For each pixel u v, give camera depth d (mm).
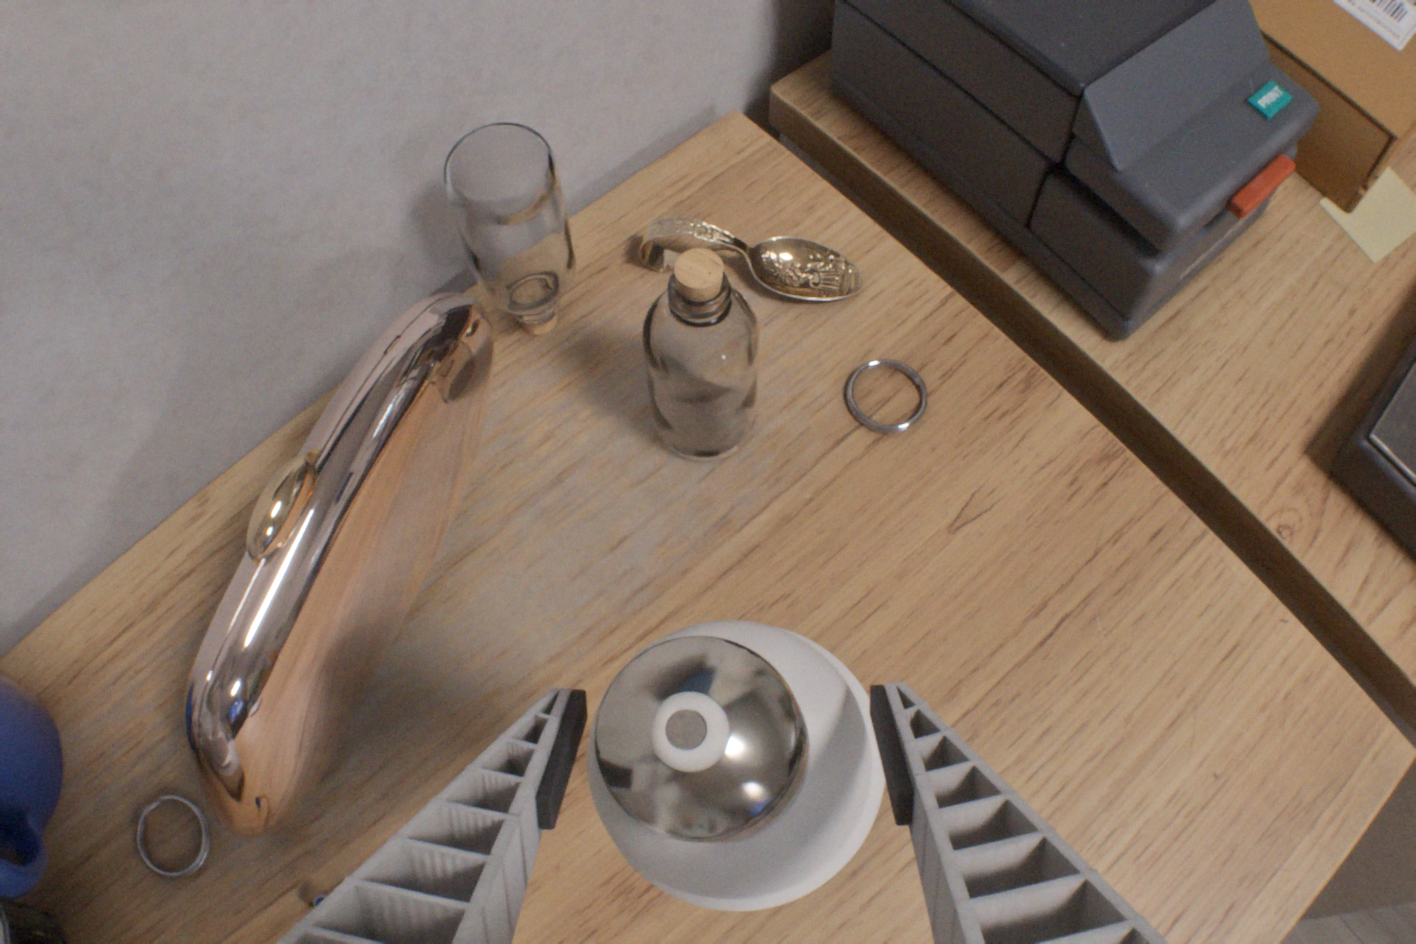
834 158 500
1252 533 411
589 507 417
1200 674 378
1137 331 441
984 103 411
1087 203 402
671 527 413
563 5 396
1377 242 458
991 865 107
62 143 285
